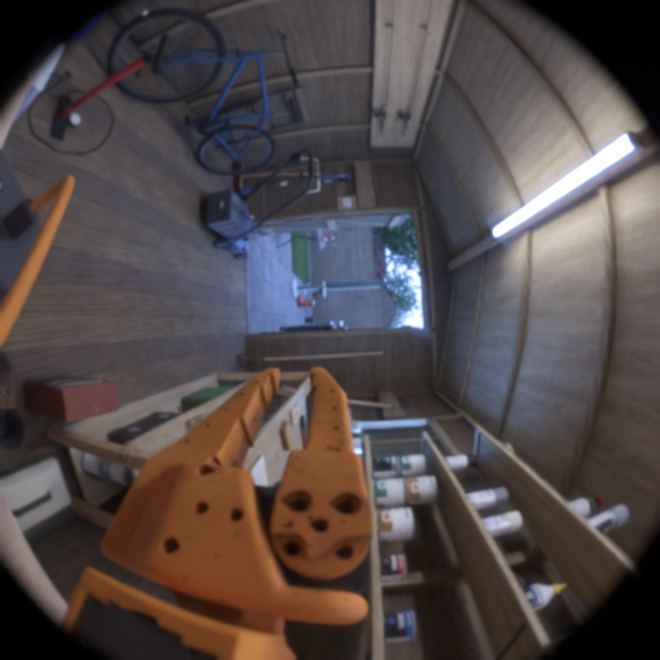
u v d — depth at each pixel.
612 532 0.381
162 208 1.464
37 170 0.560
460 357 2.214
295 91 1.563
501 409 1.323
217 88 1.431
